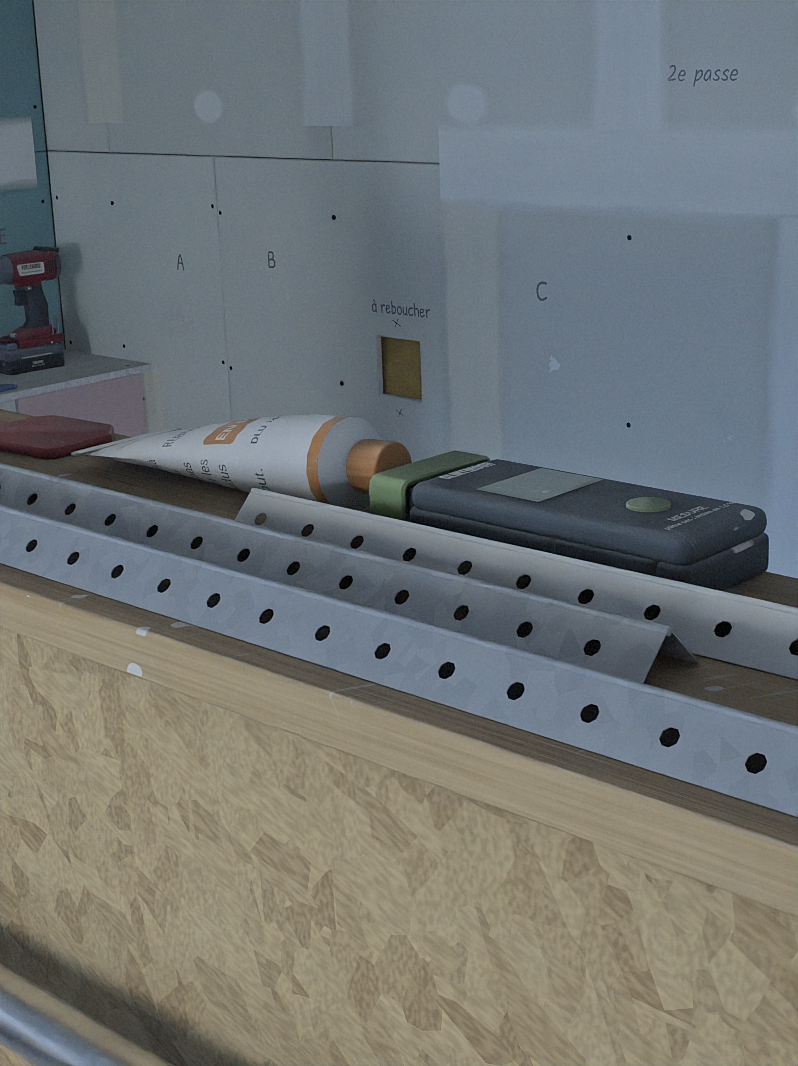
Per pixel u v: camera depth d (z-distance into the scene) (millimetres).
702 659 597
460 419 2733
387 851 607
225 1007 702
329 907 638
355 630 604
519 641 606
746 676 580
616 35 2361
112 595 686
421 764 556
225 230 3024
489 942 581
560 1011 565
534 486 720
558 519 681
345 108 2751
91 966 770
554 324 2556
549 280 2543
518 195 2546
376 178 2741
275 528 751
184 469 838
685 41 2289
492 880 573
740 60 2238
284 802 642
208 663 624
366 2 2668
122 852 729
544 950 563
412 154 2676
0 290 3311
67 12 3190
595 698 534
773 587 669
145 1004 745
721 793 493
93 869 749
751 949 502
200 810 682
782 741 491
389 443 772
